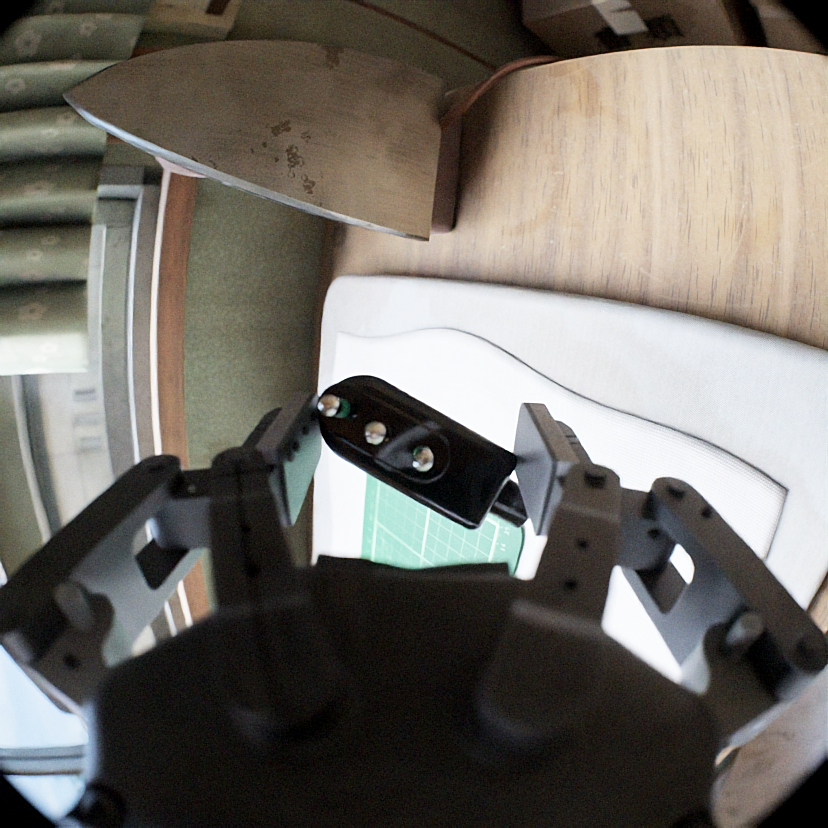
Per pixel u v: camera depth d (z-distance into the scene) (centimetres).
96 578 5.5
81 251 22.8
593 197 18.2
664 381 13.9
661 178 15.2
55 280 26.1
